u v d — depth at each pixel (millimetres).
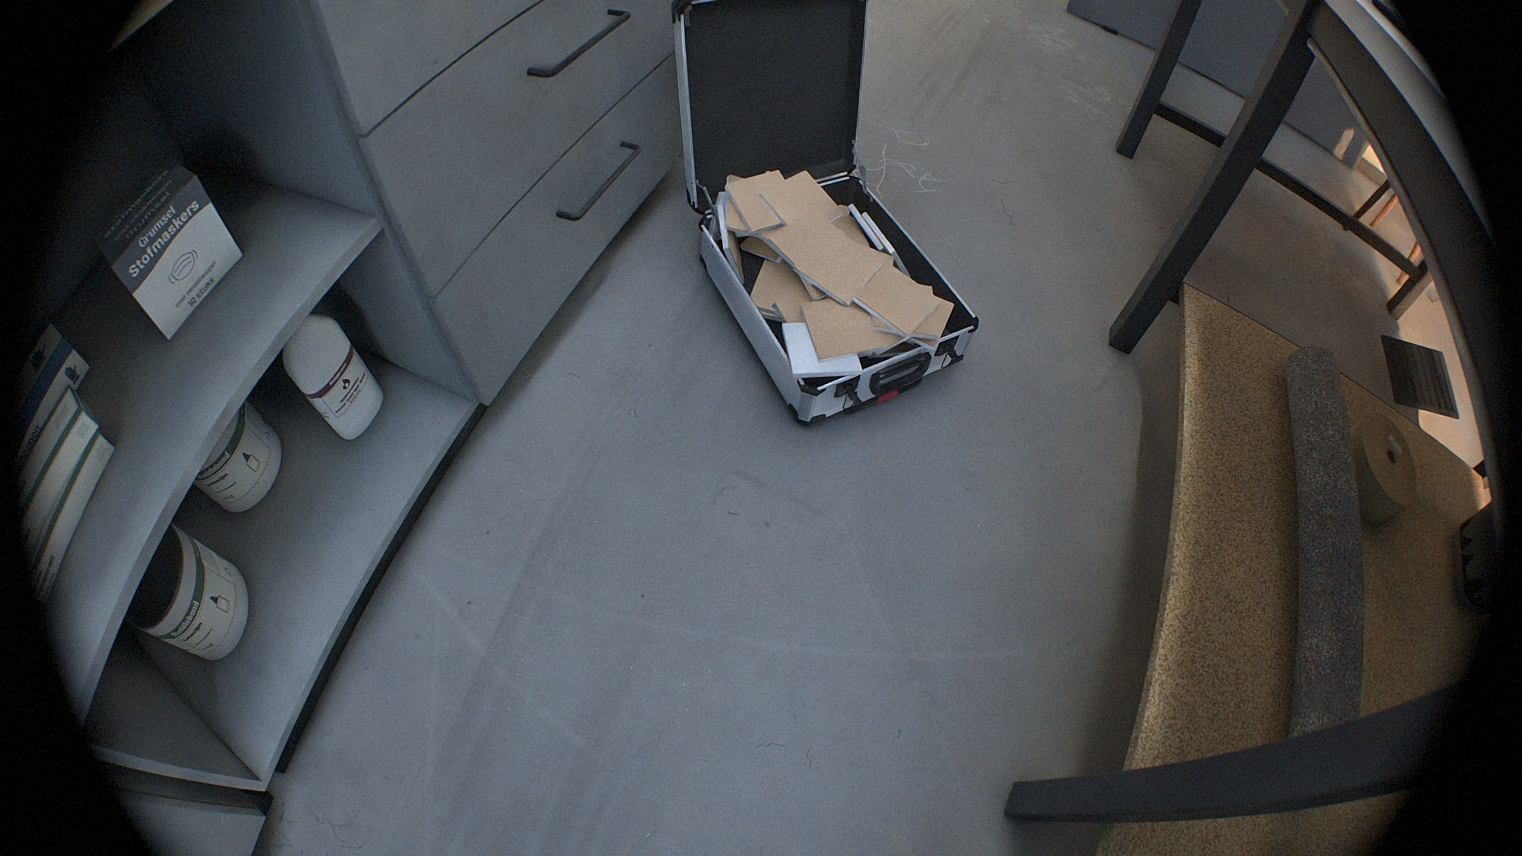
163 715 526
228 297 544
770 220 1046
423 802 728
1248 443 833
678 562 942
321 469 847
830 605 920
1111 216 1396
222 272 555
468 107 635
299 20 388
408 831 702
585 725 814
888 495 1011
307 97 473
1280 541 751
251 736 633
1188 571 728
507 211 796
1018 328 1193
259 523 793
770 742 819
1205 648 675
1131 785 506
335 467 851
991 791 785
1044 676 871
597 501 981
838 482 1018
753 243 1145
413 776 746
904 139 1470
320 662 713
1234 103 1884
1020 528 991
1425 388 1090
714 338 1142
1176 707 638
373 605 867
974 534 983
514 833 724
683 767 795
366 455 865
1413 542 749
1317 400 776
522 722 807
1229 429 844
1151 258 1335
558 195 896
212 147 624
